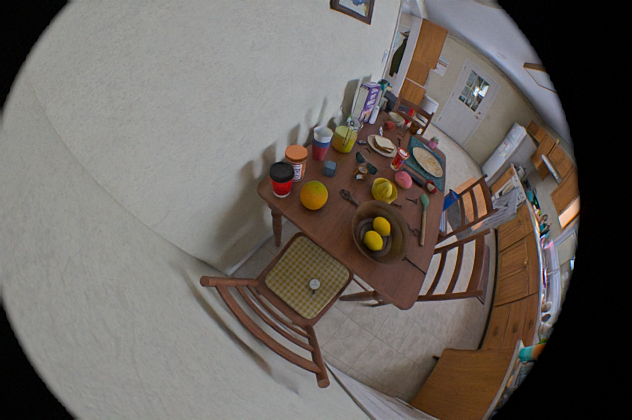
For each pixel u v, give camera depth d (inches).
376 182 27.01
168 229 18.93
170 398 2.34
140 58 5.87
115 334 2.91
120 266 6.43
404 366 28.60
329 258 31.96
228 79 13.00
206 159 17.79
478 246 16.23
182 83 10.05
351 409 8.77
